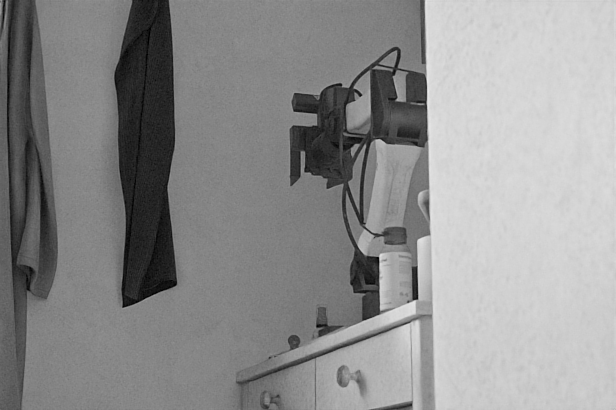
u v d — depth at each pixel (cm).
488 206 120.9
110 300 253.2
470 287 123.3
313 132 250.5
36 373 245.5
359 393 192.3
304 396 216.7
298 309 264.9
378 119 210.0
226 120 269.6
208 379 255.6
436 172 133.1
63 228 253.6
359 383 192.6
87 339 250.0
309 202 271.2
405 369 176.3
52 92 259.3
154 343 253.9
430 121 135.6
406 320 176.3
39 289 244.6
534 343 110.5
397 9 288.7
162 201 251.1
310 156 249.2
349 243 271.9
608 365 99.1
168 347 254.6
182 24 271.5
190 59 270.3
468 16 128.6
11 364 229.2
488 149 121.9
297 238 268.5
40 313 248.3
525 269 113.0
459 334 124.8
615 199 100.0
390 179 211.7
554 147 109.8
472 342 122.0
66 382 246.9
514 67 118.1
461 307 124.9
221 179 266.2
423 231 277.9
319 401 209.3
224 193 265.7
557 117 109.7
